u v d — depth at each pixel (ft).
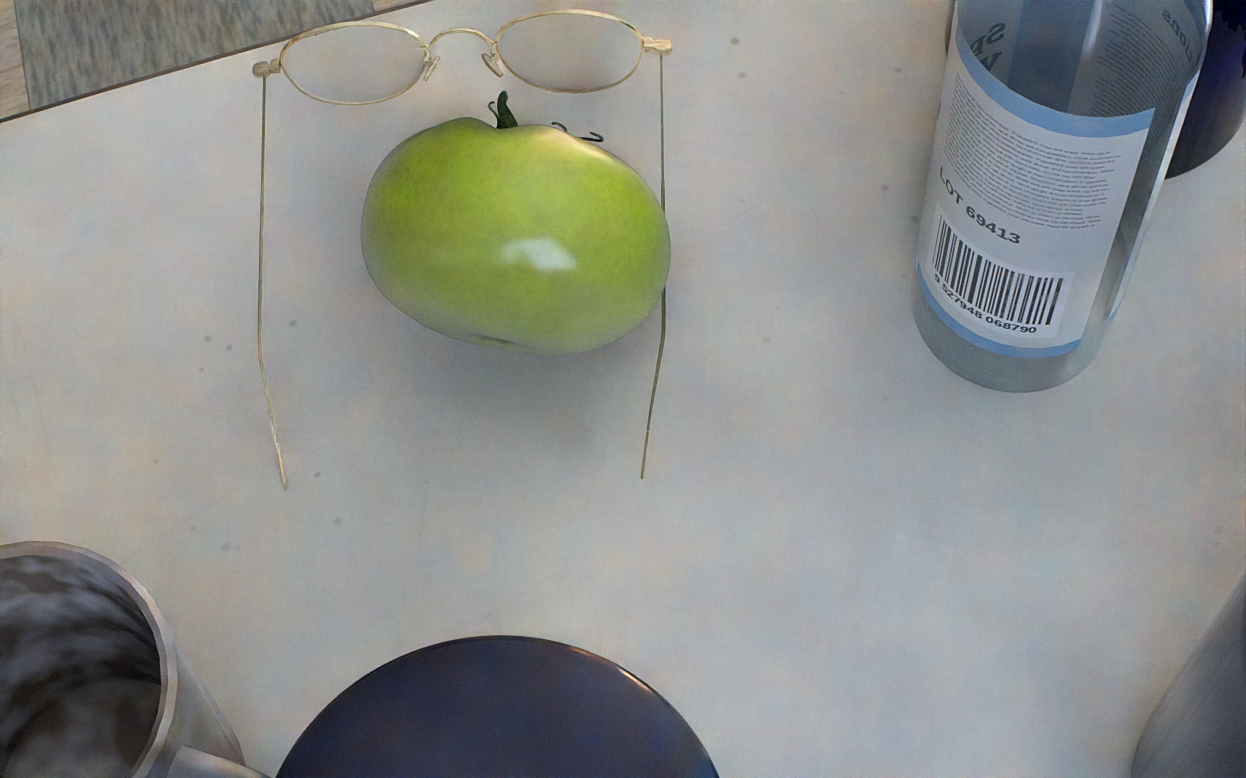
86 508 1.968
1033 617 1.798
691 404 1.935
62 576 1.638
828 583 1.839
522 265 1.741
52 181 2.147
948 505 1.856
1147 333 1.907
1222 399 1.866
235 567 1.921
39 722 1.852
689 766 1.106
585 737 1.120
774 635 1.824
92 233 2.110
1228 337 1.894
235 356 2.021
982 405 1.896
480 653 1.149
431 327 1.886
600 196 1.751
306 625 1.886
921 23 2.098
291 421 1.981
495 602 1.872
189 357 2.028
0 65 5.382
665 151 2.064
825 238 1.996
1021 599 1.807
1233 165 1.977
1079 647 1.780
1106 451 1.859
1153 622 1.781
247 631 1.891
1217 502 1.822
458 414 1.961
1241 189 1.964
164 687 1.536
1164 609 1.784
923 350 1.929
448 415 1.962
